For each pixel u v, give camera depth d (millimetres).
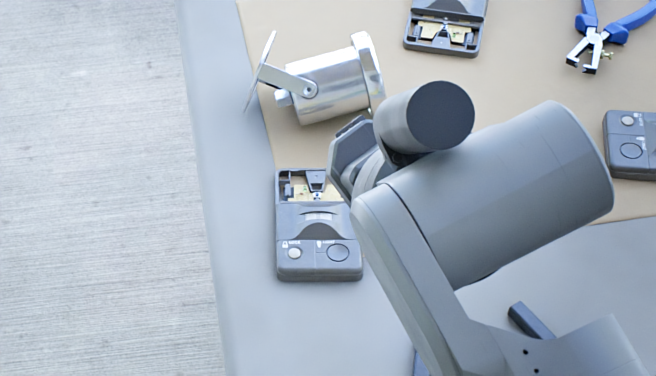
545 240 663
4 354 2026
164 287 2088
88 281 2108
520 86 1303
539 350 624
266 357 1115
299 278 1161
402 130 666
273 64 1350
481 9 1359
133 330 2038
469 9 1358
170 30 2487
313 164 1255
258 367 1109
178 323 2041
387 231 650
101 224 2184
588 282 1142
